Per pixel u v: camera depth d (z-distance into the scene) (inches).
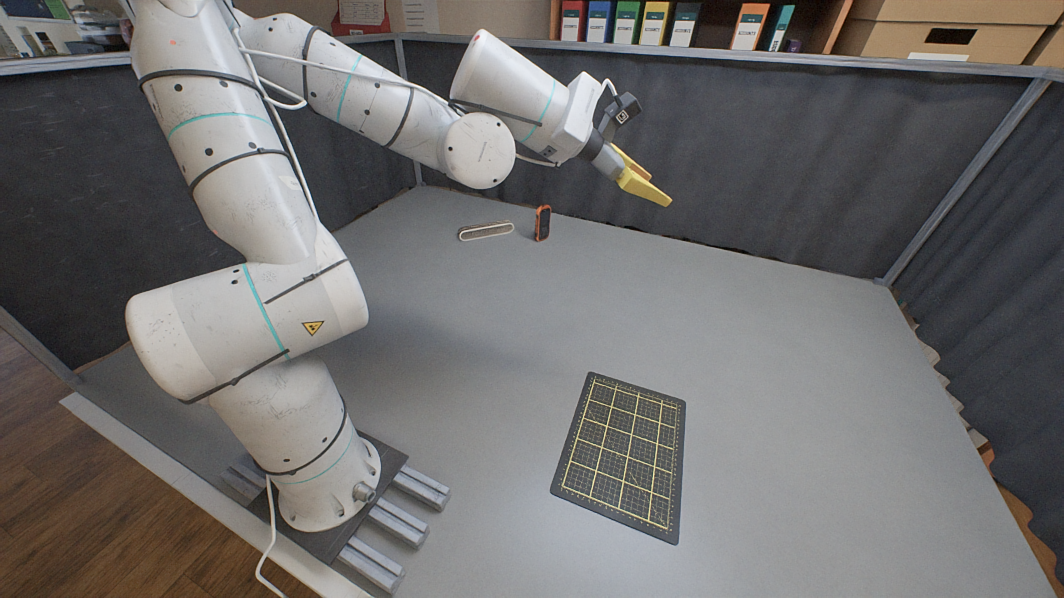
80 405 31.14
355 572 22.23
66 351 33.12
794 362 35.99
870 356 36.77
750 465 27.81
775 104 42.01
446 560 22.78
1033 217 30.42
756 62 40.94
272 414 16.95
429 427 29.89
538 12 65.45
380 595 21.39
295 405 17.60
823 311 42.15
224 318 14.28
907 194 41.11
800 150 43.43
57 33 103.60
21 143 27.91
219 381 14.92
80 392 32.04
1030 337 28.16
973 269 34.88
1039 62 35.57
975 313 34.15
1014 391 28.08
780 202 46.94
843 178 42.80
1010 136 35.27
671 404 31.84
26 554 51.08
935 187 39.88
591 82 20.37
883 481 27.01
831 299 43.92
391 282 45.25
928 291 40.04
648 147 50.29
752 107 43.26
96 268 33.46
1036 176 31.78
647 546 23.53
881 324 40.55
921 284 42.01
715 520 24.79
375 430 29.61
